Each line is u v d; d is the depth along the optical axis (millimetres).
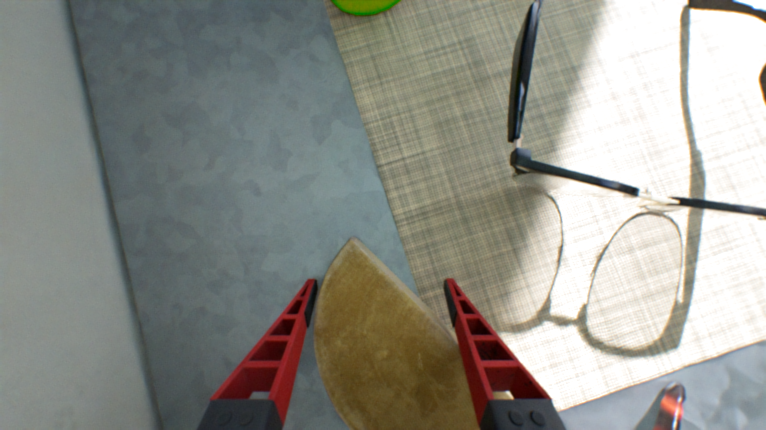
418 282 172
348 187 179
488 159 180
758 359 169
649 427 165
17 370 119
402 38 188
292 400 166
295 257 174
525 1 192
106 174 191
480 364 110
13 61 155
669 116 183
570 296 171
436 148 181
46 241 144
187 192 178
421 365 139
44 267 140
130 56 188
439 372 138
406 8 191
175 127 183
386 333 142
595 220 176
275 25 190
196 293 172
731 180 179
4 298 122
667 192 178
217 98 185
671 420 148
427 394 138
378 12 188
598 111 184
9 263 127
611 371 167
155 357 168
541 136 182
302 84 186
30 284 132
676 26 190
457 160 180
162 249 174
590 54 188
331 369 142
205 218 177
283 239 175
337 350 143
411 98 184
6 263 126
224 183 179
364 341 142
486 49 188
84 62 187
